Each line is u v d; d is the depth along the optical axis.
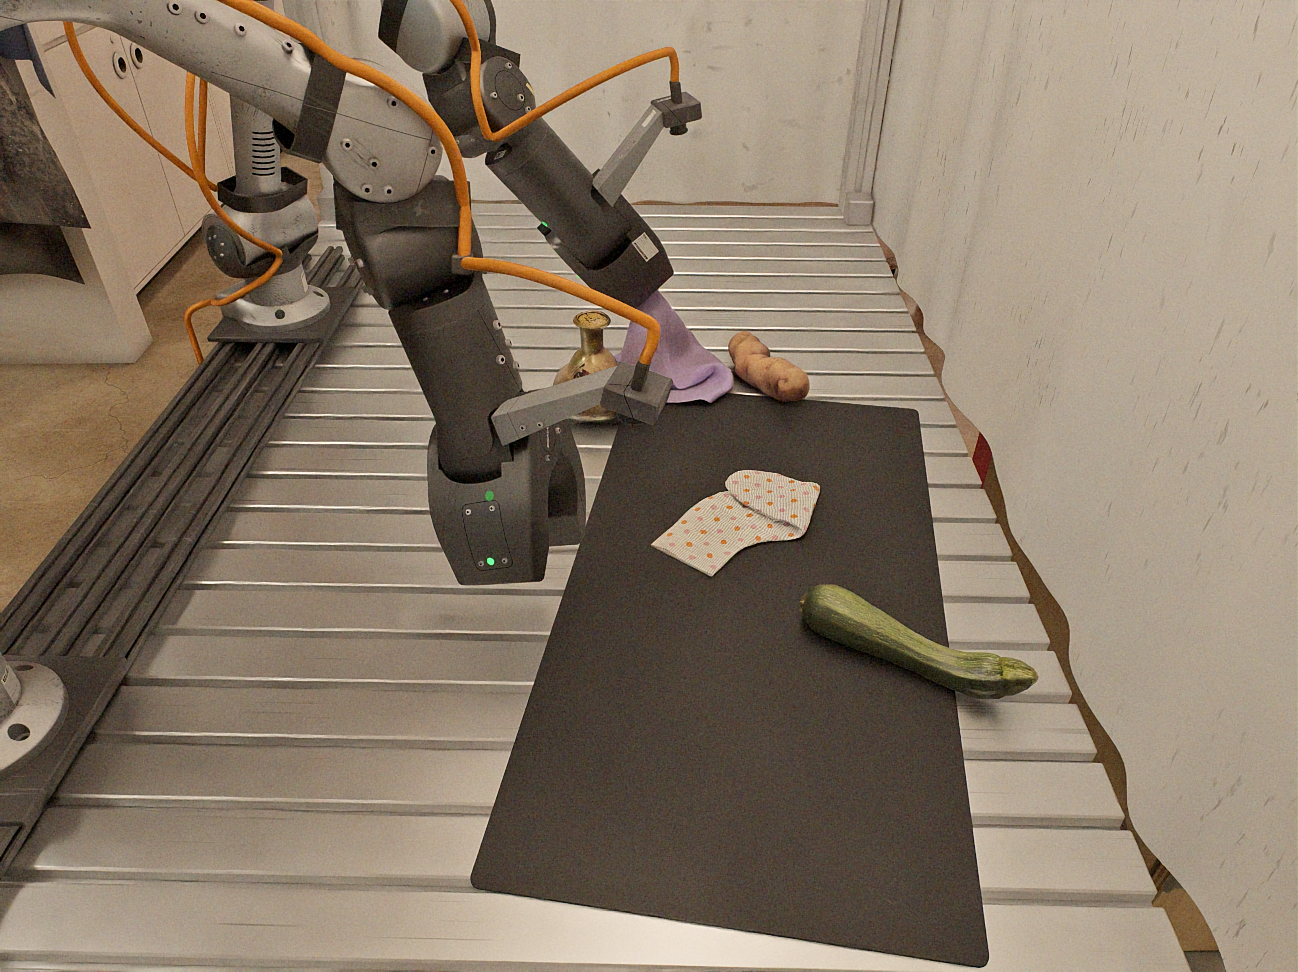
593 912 0.544
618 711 0.657
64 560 0.756
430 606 0.743
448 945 0.529
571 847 0.574
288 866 0.567
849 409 0.968
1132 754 0.614
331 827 0.588
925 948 0.525
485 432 0.608
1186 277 0.564
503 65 0.764
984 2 0.939
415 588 0.764
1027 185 0.808
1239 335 0.492
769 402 0.978
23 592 0.726
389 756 0.630
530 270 0.515
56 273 2.233
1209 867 0.533
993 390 0.905
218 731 0.646
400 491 0.861
